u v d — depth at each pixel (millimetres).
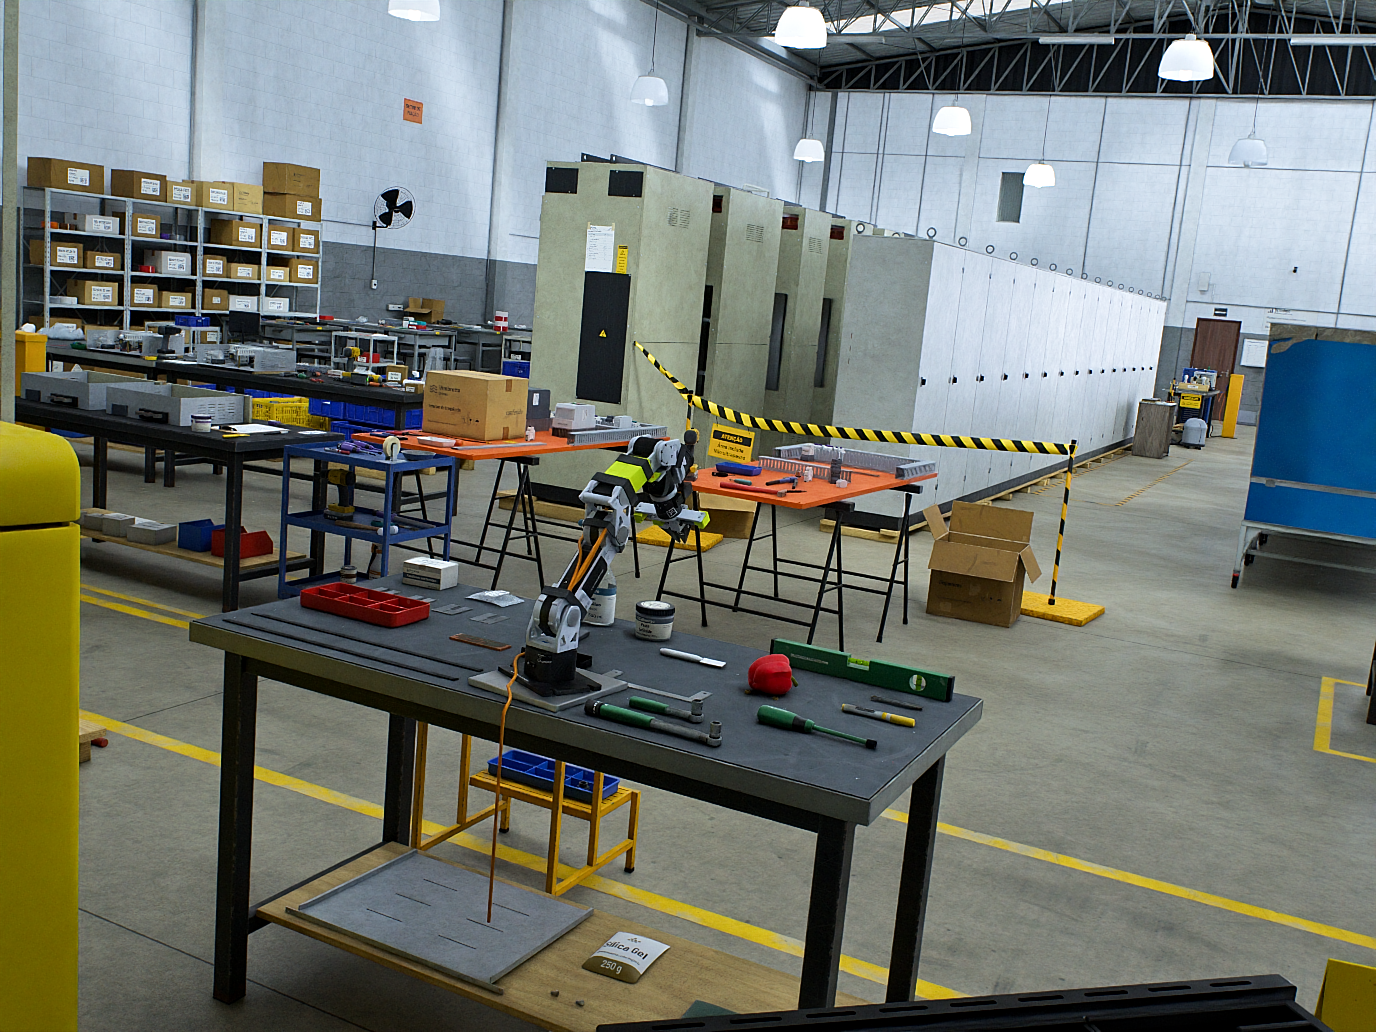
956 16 26772
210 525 6464
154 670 5072
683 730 2278
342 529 5693
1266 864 4181
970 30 27917
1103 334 15332
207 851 3591
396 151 18546
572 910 3021
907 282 9119
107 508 8044
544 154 21773
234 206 15397
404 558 7423
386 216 18162
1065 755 5065
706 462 10031
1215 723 5674
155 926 3171
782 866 3834
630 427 7355
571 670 2479
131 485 8875
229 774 2792
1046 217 28677
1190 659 6769
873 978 3239
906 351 9174
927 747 2364
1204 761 5148
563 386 9013
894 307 9180
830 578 7954
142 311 15132
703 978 2779
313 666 2583
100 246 14502
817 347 11700
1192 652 6924
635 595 7046
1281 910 3849
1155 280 27797
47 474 2045
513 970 2740
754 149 28838
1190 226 27329
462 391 6609
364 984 3001
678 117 25599
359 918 2876
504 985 2679
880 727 2443
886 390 9270
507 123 20496
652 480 2638
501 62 20315
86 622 5622
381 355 18934
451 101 19445
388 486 5551
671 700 2489
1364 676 6750
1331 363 8106
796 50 29160
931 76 29413
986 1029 1268
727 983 2768
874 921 3542
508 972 2731
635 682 2581
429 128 19099
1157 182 27576
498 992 2648
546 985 2694
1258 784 4936
